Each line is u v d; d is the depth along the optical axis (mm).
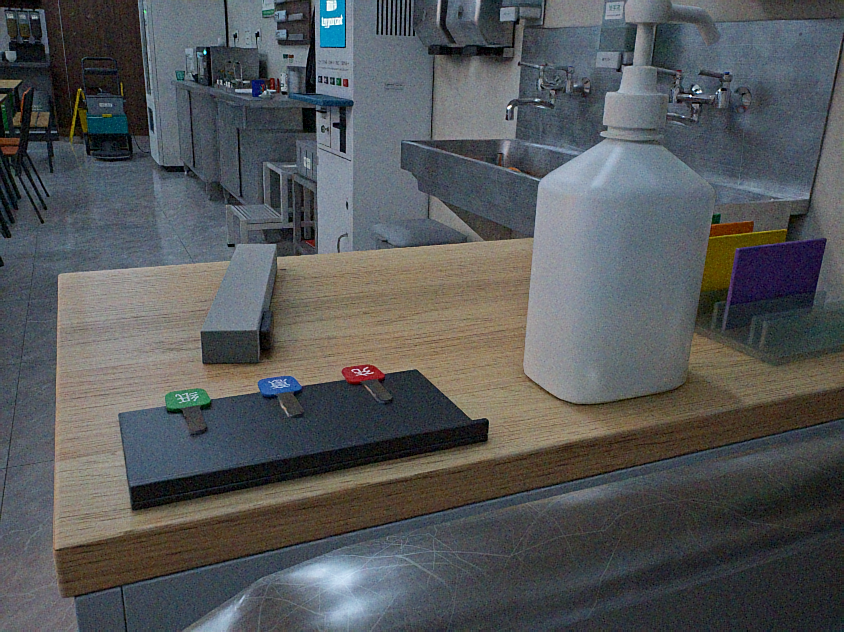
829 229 1565
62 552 291
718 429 428
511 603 230
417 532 242
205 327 461
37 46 8983
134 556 304
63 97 9517
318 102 3055
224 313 486
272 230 4976
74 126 8888
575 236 396
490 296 613
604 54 1987
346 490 337
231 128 5111
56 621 1548
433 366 471
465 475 362
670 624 466
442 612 220
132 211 5404
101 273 640
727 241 553
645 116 395
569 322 410
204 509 317
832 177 1547
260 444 363
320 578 220
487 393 435
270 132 4526
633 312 411
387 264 697
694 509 263
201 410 395
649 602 451
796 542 281
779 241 580
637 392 431
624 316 409
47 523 1862
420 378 443
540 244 426
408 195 3293
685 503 264
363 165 3165
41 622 1544
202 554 317
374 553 228
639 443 405
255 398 410
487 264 708
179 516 312
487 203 2040
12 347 2926
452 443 372
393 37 3049
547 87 2298
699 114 1770
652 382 434
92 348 481
